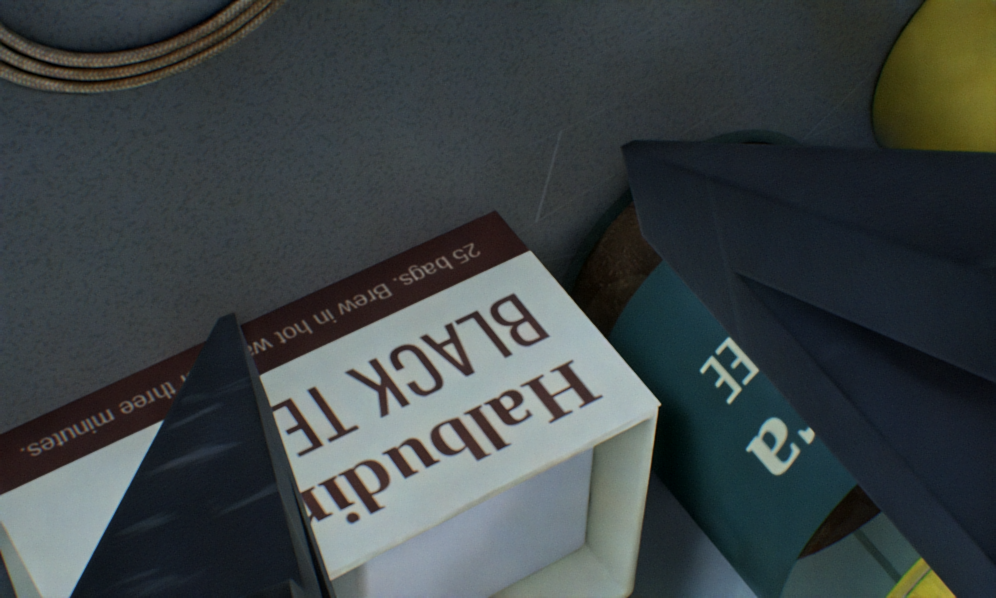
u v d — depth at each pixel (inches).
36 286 14.14
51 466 14.85
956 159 5.73
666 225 6.85
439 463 14.92
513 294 16.08
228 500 5.20
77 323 14.68
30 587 14.70
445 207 16.30
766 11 16.95
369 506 14.64
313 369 15.53
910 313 5.45
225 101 13.94
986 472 5.86
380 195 15.70
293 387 15.40
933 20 18.00
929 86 18.00
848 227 5.56
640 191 6.93
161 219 14.42
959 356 5.29
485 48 15.17
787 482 15.82
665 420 16.90
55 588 14.10
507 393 15.38
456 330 15.82
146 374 15.47
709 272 6.68
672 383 16.75
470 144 15.90
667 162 6.58
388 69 14.70
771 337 6.44
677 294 16.80
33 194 13.48
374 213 15.82
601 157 17.07
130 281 14.70
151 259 14.66
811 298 6.01
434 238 16.50
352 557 14.33
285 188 14.98
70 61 12.67
